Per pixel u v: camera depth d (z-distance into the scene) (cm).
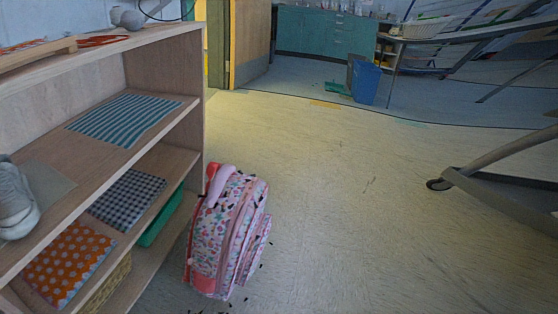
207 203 57.3
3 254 30.6
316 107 191.6
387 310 54.0
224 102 212.8
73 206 40.6
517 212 69.3
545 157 109.6
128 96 87.0
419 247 68.2
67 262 52.3
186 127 90.8
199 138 90.1
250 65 248.5
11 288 44.7
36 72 27.2
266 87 240.6
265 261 80.3
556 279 64.2
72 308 42.4
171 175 81.8
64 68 30.9
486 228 74.7
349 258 71.3
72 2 68.1
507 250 69.0
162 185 76.4
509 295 59.5
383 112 174.3
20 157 56.0
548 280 63.7
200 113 84.7
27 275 47.8
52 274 48.9
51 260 52.5
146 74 88.6
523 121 142.7
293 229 90.9
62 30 67.9
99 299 59.3
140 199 71.5
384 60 297.9
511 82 166.8
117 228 62.9
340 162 124.3
